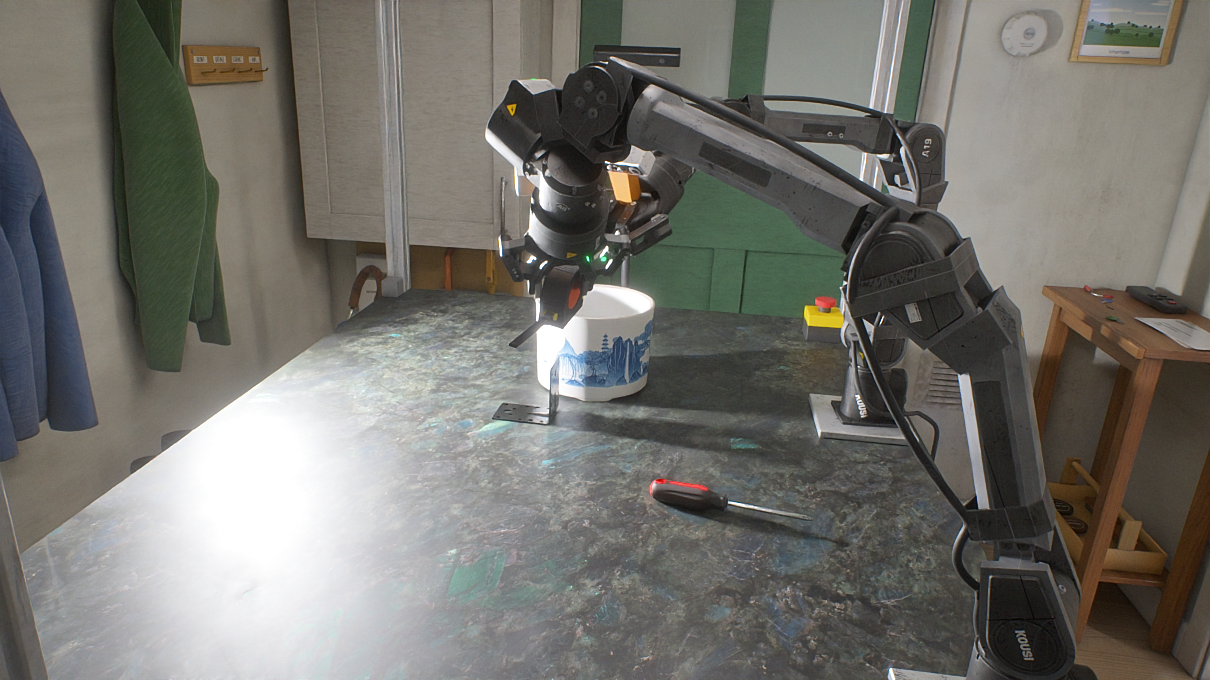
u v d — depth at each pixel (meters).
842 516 0.975
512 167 2.079
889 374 1.188
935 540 0.934
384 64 1.643
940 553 0.909
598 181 0.705
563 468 1.062
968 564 0.891
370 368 1.366
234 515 0.927
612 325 1.226
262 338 2.136
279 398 1.237
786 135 1.030
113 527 0.895
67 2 1.394
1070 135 2.121
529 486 1.015
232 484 0.992
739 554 0.892
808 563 0.881
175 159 1.494
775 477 1.061
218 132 1.867
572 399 1.276
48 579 0.806
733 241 2.322
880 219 0.544
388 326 1.575
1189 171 2.104
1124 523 1.980
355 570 0.838
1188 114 2.071
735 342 1.564
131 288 1.612
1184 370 2.062
